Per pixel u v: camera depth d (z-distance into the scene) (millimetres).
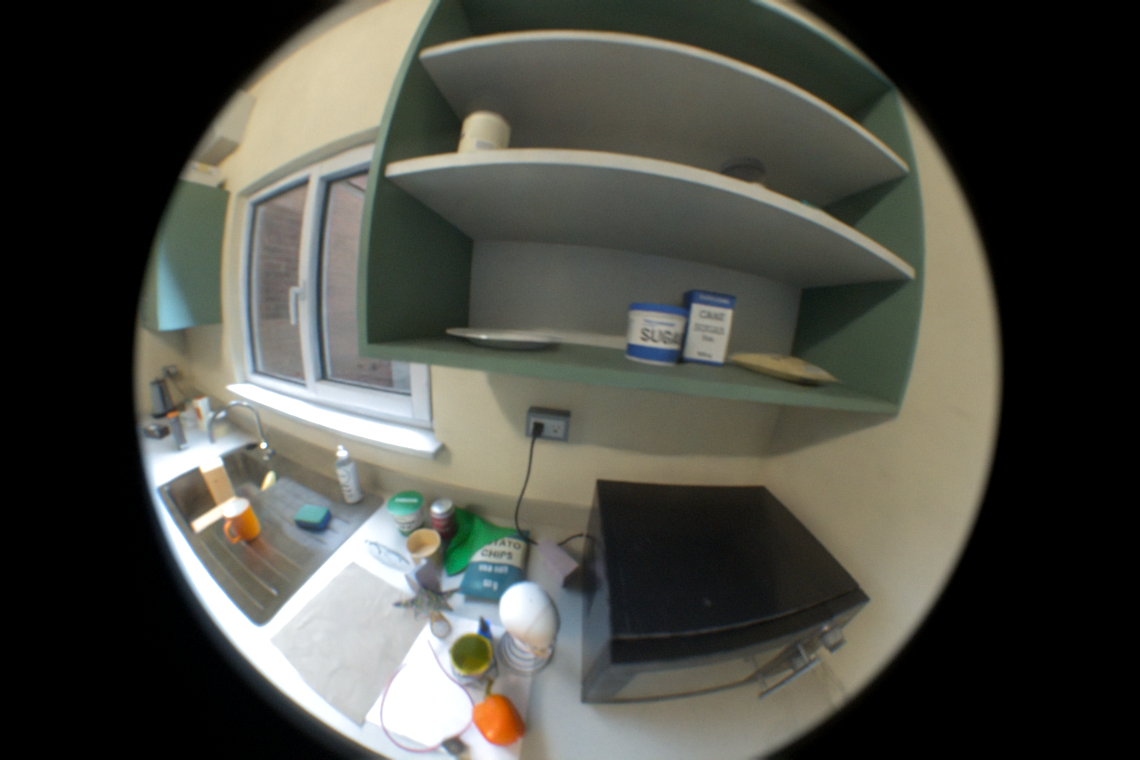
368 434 599
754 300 493
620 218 337
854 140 174
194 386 726
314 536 422
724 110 243
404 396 679
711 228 311
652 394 573
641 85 237
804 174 308
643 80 227
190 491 320
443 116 282
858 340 323
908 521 175
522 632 253
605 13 201
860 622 173
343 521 508
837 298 371
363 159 495
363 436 589
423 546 511
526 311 532
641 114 296
